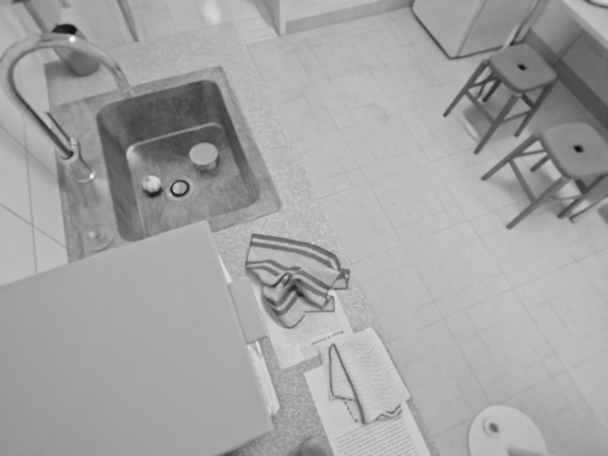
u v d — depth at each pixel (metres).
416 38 2.477
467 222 1.860
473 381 1.526
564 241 1.830
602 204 1.697
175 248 0.337
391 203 1.895
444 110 2.194
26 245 0.647
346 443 0.652
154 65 1.055
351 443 0.652
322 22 2.465
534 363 1.565
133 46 1.088
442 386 1.514
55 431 0.269
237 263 0.796
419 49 2.429
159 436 0.270
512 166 1.760
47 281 0.319
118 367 0.290
